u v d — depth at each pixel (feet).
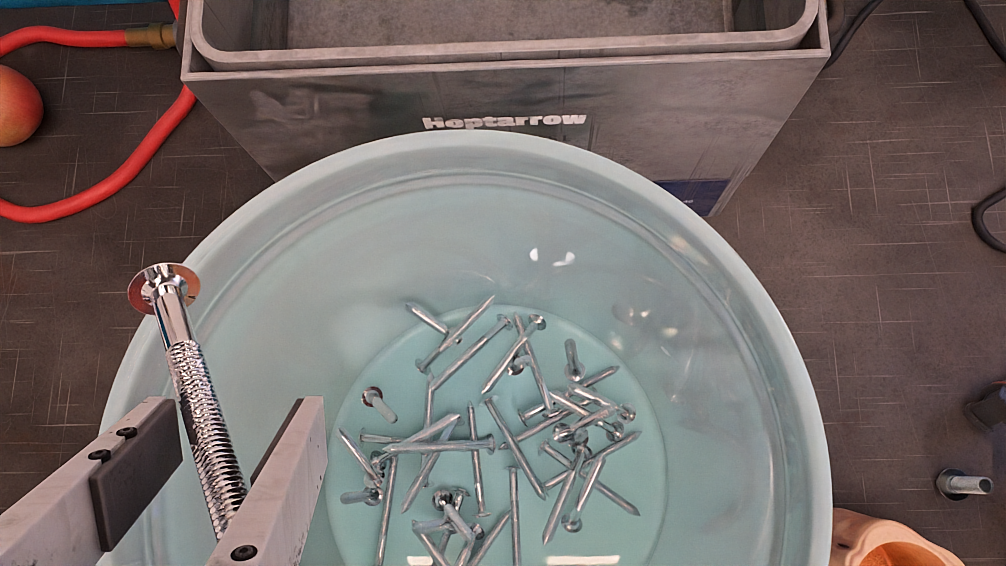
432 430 1.795
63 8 2.319
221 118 1.419
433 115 1.416
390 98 1.350
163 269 0.597
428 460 1.817
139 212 2.150
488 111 1.403
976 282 1.977
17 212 2.119
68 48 2.286
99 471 0.428
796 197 2.056
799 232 2.033
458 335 1.884
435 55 1.249
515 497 1.839
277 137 1.501
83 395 2.036
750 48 1.238
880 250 2.010
